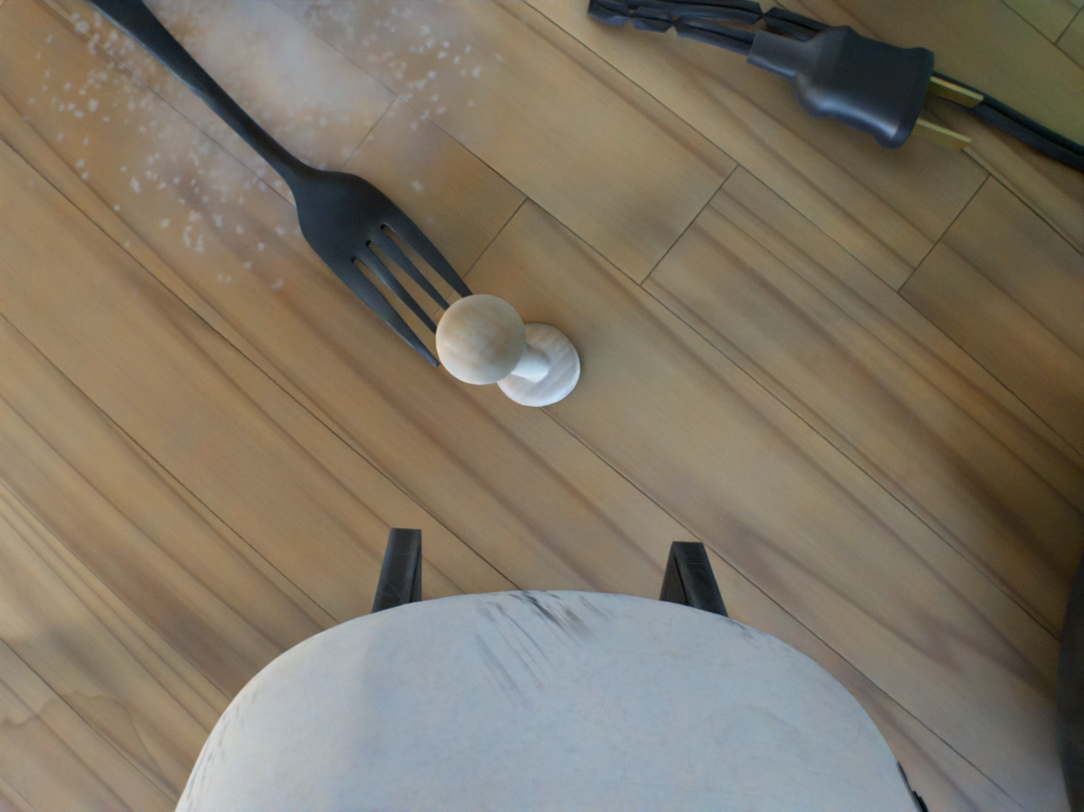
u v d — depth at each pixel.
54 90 0.216
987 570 0.196
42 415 0.220
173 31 0.211
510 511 0.208
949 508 0.196
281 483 0.214
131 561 0.219
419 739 0.054
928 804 0.200
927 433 0.196
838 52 0.179
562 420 0.205
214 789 0.057
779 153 0.197
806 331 0.198
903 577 0.198
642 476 0.204
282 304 0.211
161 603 0.219
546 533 0.207
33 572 0.223
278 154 0.201
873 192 0.195
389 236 0.208
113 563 0.220
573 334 0.204
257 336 0.212
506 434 0.207
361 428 0.211
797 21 0.191
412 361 0.208
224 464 0.215
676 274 0.201
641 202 0.201
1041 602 0.195
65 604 0.223
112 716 0.223
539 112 0.202
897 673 0.199
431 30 0.204
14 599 0.224
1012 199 0.191
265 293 0.212
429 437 0.209
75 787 0.225
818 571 0.200
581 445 0.205
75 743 0.225
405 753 0.053
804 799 0.052
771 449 0.200
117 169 0.215
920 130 0.184
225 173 0.211
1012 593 0.195
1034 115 0.189
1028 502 0.194
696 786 0.051
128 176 0.214
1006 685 0.196
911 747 0.200
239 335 0.213
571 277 0.203
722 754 0.054
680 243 0.200
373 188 0.205
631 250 0.201
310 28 0.207
